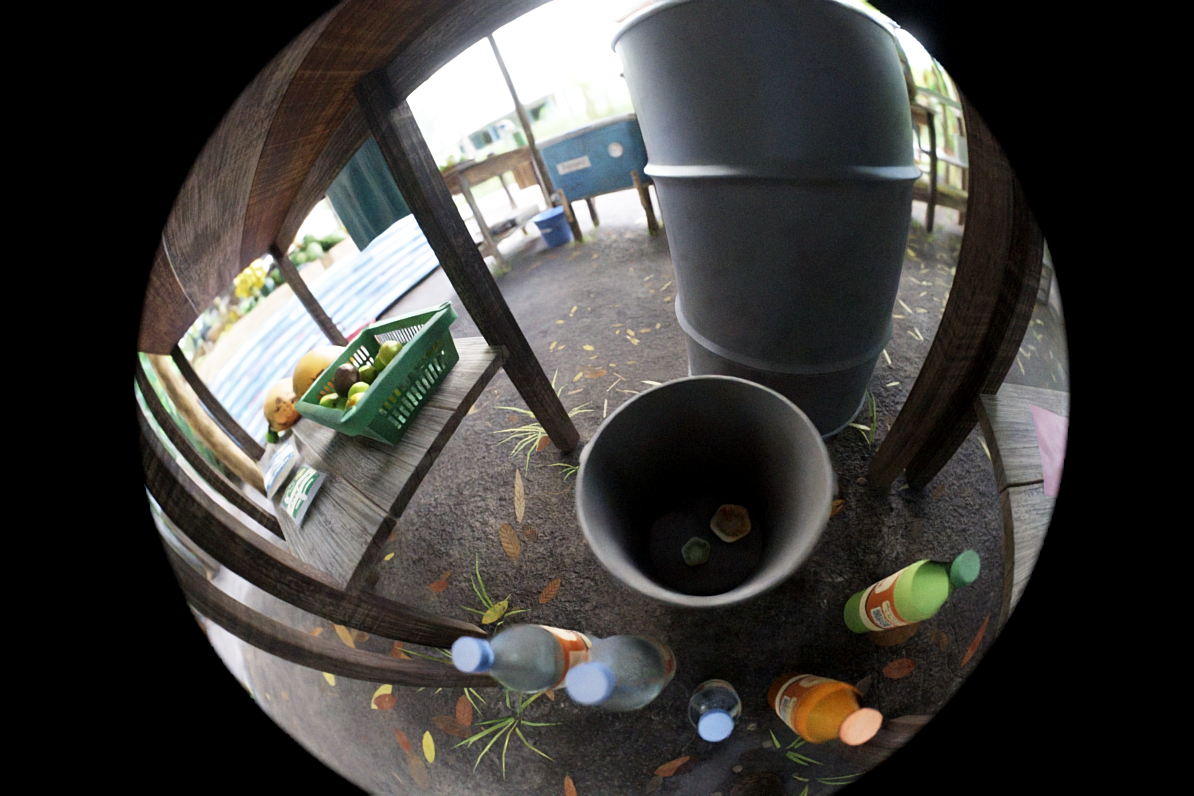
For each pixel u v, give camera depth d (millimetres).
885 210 245
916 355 587
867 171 213
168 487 72
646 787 211
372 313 2277
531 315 1323
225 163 107
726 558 466
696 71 221
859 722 87
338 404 482
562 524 611
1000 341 173
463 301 472
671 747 263
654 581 378
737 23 150
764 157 257
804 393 472
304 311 1734
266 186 265
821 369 419
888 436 401
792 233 305
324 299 1878
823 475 275
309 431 581
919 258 852
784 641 338
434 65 210
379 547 309
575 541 577
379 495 352
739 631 376
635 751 270
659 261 1346
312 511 368
